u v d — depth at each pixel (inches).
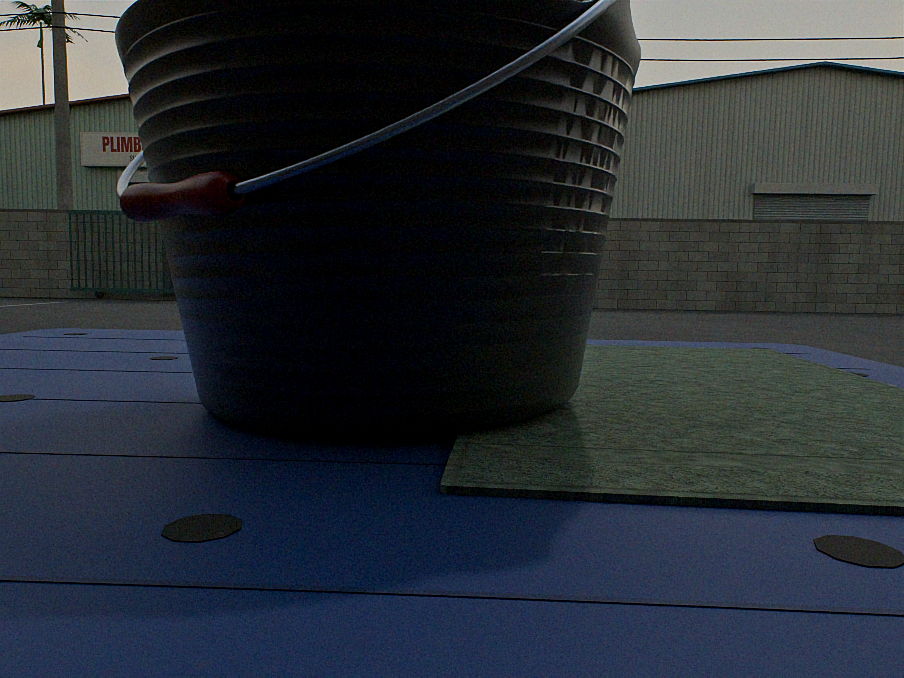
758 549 9.53
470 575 8.54
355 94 12.85
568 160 14.66
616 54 15.17
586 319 17.17
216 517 10.32
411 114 12.29
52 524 10.02
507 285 14.46
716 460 13.47
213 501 11.09
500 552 9.25
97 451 13.98
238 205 13.21
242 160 13.62
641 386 22.37
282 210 13.59
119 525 10.01
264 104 13.15
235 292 14.55
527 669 6.54
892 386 23.23
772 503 11.16
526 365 15.28
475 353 14.51
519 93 13.52
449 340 14.24
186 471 12.70
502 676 6.42
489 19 12.92
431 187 13.38
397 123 12.25
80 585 8.12
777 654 6.89
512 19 13.08
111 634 7.05
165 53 13.99
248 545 9.35
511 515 10.67
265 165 13.46
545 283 15.07
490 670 6.51
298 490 11.71
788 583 8.49
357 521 10.31
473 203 13.67
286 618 7.42
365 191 13.28
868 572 8.86
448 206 13.55
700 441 15.06
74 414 17.42
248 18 12.83
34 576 8.30
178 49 13.72
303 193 13.41
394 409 14.39
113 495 11.31
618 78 15.53
